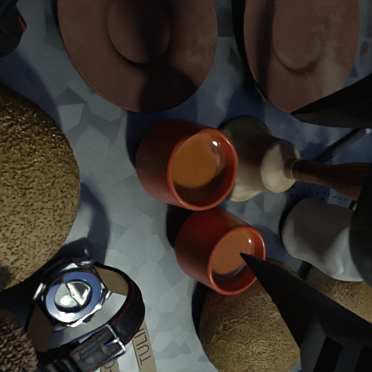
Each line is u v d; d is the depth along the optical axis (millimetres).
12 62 217
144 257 295
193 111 289
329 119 172
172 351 333
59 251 257
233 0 286
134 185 276
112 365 299
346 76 349
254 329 296
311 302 144
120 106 239
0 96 177
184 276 321
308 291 159
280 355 304
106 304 287
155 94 252
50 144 186
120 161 266
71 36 215
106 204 268
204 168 249
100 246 273
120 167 267
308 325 134
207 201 247
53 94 233
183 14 253
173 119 256
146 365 317
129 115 262
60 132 202
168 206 297
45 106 232
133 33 246
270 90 304
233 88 304
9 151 169
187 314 333
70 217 205
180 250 282
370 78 145
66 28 212
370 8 371
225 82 299
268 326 298
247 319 297
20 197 172
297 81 322
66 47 214
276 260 346
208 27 261
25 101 191
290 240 361
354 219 53
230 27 290
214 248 253
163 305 316
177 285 320
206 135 241
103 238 273
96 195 262
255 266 171
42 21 220
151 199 287
